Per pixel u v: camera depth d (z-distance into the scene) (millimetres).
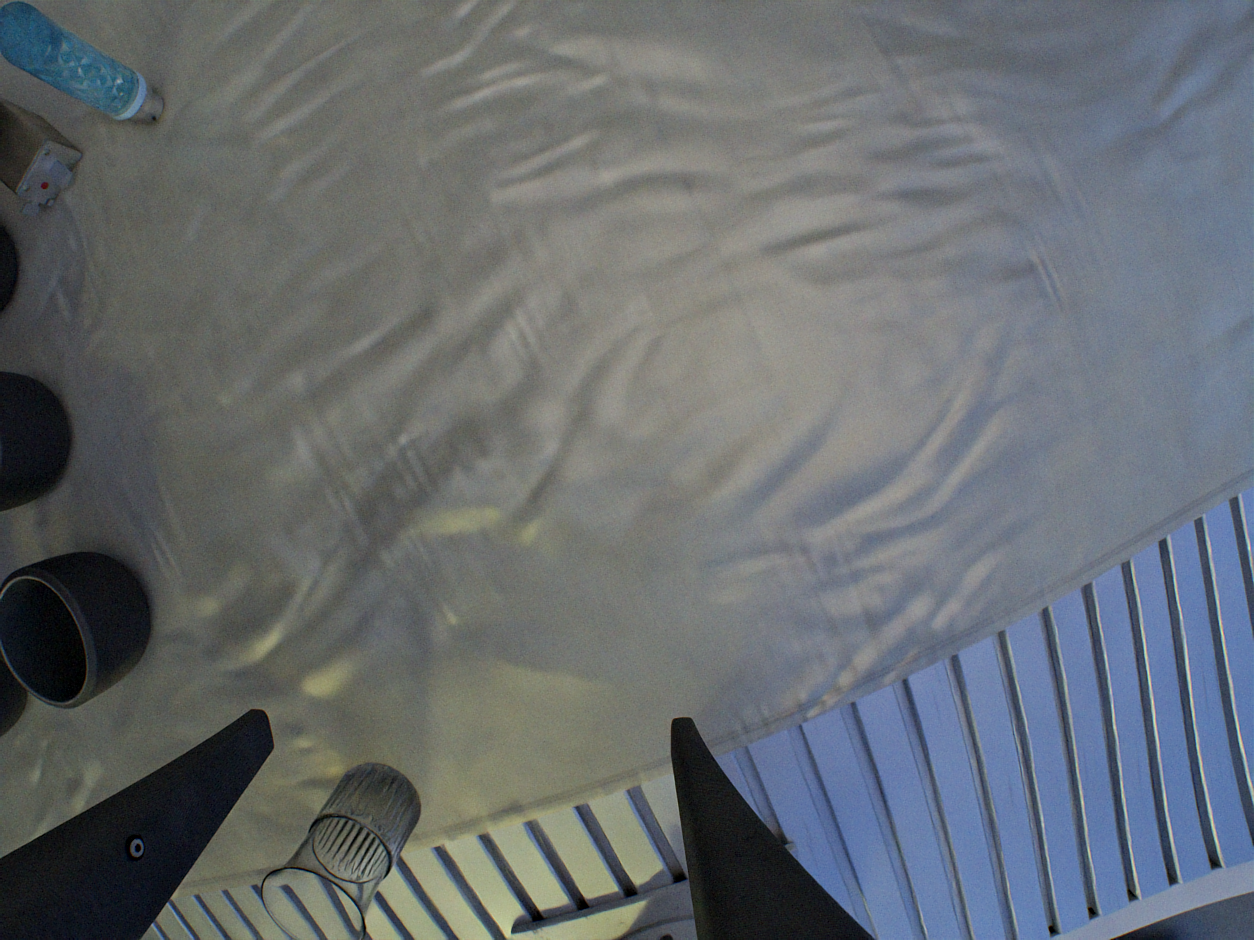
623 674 394
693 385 368
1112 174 335
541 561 386
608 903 418
